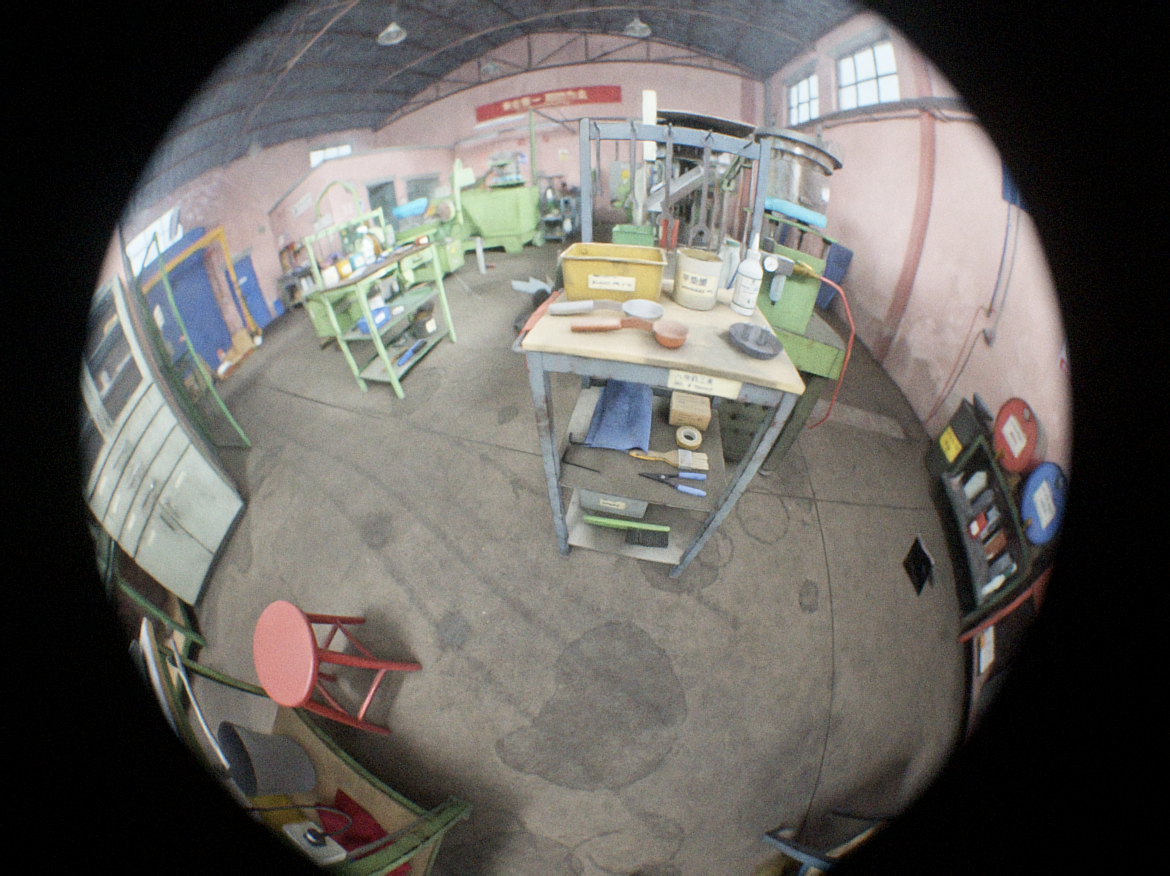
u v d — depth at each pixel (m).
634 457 0.713
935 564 0.588
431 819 0.199
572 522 0.958
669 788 0.383
